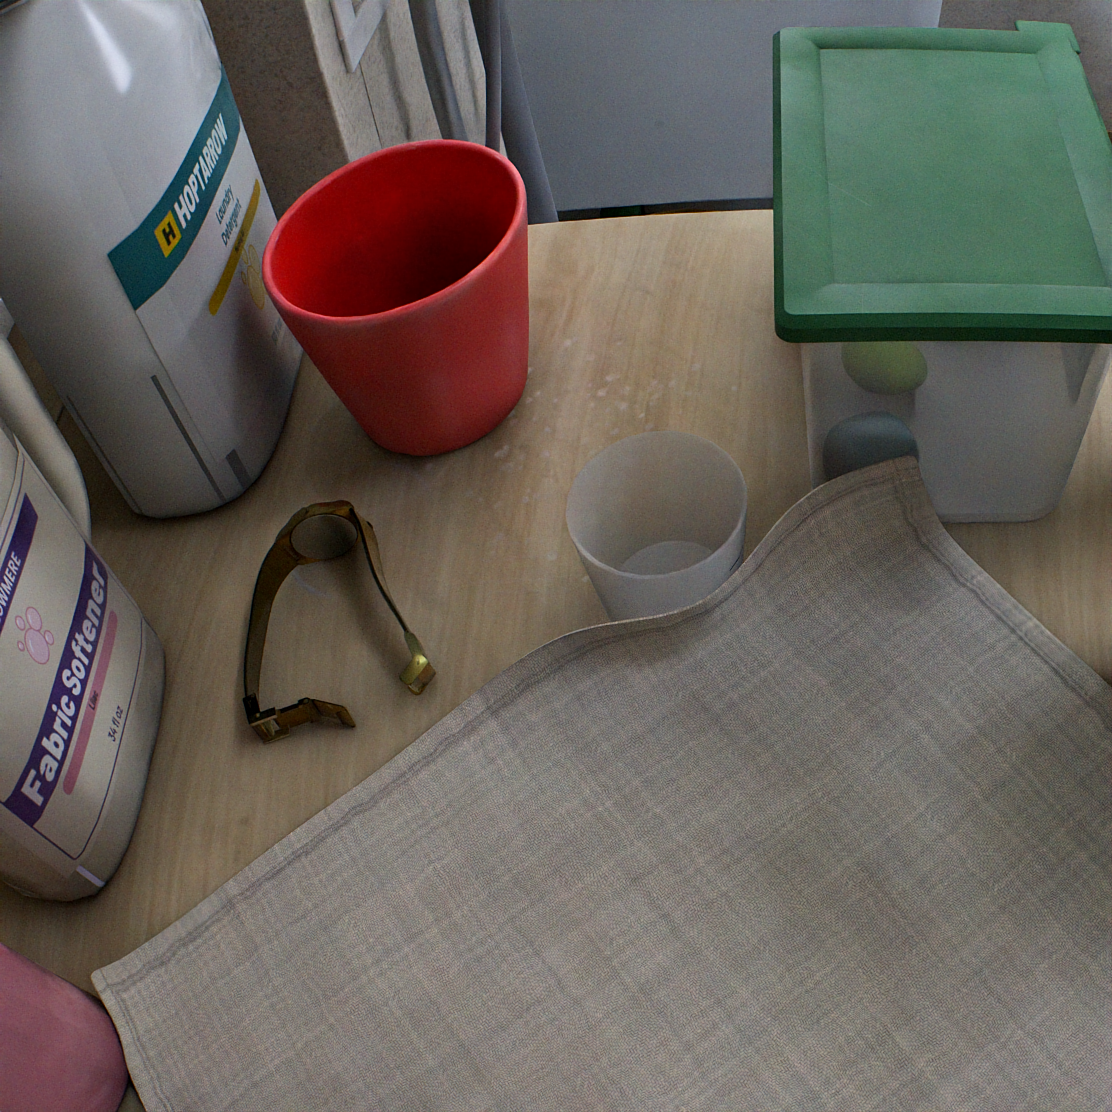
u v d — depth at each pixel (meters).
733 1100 0.351
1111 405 0.488
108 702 0.356
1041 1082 0.358
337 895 0.375
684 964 0.371
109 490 0.452
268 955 0.363
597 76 0.951
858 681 0.421
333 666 0.416
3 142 0.272
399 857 0.382
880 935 0.379
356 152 0.531
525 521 0.449
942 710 0.417
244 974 0.359
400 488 0.455
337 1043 0.351
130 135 0.301
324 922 0.370
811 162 0.370
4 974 0.264
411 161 0.422
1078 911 0.385
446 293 0.376
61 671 0.324
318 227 0.416
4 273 0.305
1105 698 0.416
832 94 0.394
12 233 0.291
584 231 0.528
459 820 0.390
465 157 0.419
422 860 0.382
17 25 0.258
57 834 0.329
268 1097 0.339
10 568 0.291
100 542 0.439
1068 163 0.380
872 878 0.388
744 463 0.465
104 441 0.390
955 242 0.356
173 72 0.319
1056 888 0.388
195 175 0.352
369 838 0.385
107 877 0.363
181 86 0.329
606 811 0.394
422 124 0.639
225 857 0.379
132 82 0.295
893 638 0.429
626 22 0.898
